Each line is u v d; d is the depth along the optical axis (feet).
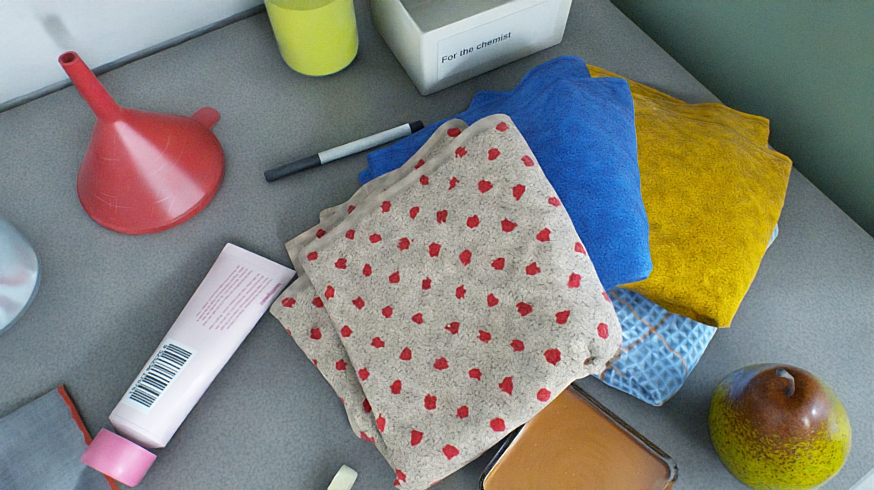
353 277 1.261
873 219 1.508
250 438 1.214
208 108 1.630
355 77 1.703
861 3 1.288
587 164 1.198
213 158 1.506
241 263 1.363
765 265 1.419
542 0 1.578
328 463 1.192
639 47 1.772
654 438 1.221
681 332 1.248
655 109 1.482
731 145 1.388
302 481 1.175
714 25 1.650
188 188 1.440
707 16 1.656
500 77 1.708
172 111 1.635
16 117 1.619
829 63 1.414
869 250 1.442
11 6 1.455
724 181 1.322
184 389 1.166
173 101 1.652
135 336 1.318
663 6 1.777
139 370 1.280
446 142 1.267
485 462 1.195
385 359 1.168
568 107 1.287
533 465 1.056
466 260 1.153
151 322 1.334
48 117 1.620
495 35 1.598
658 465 1.059
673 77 1.714
